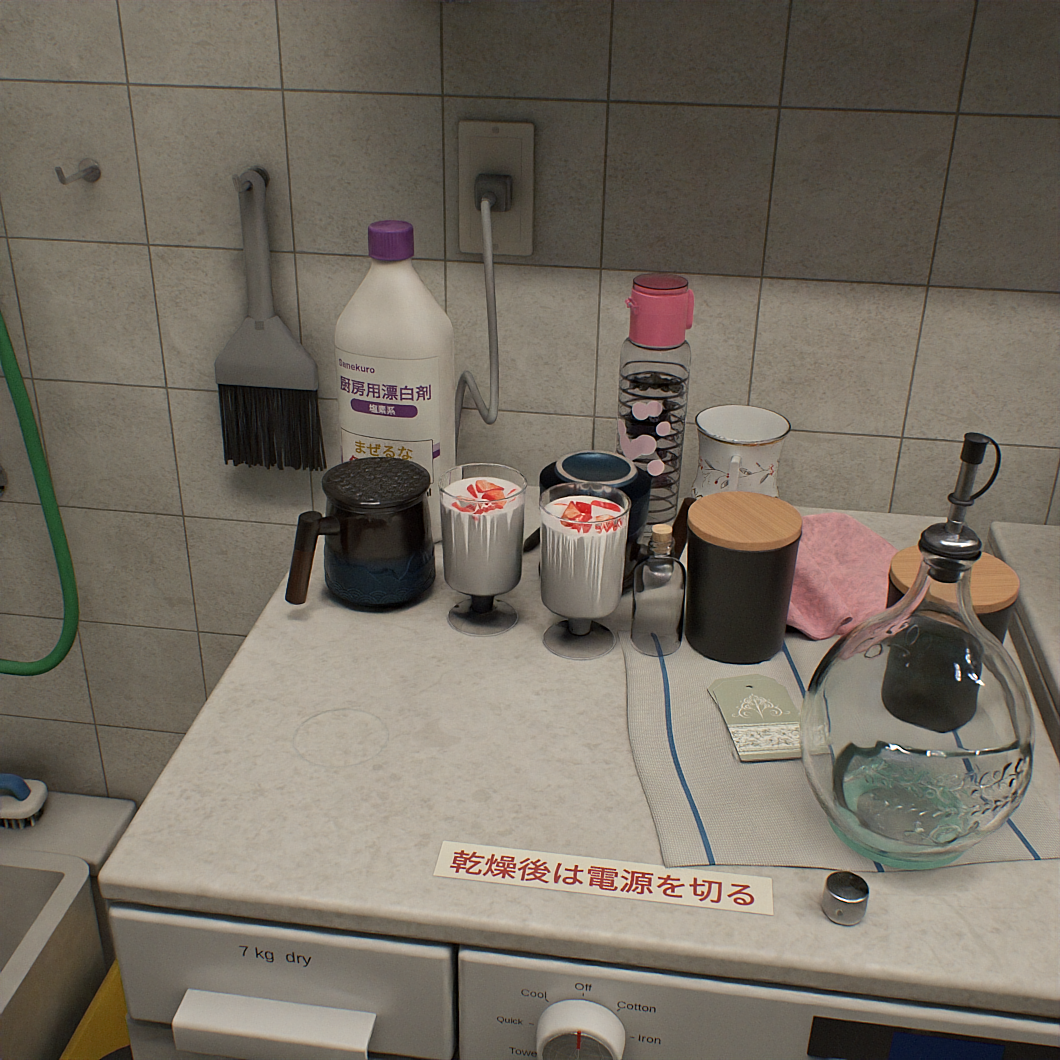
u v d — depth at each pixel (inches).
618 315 46.32
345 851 29.49
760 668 36.46
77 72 45.16
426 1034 29.37
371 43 43.14
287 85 44.24
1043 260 43.11
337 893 28.27
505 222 45.05
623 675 36.13
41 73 45.38
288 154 45.38
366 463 39.46
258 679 35.75
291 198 46.13
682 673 36.18
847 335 45.36
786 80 41.67
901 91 41.29
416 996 28.81
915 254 43.66
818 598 38.27
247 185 44.59
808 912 27.90
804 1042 27.61
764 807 30.95
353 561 38.15
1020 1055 26.78
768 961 26.80
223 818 30.47
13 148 46.86
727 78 41.92
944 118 41.48
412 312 39.33
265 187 45.98
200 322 49.02
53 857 57.66
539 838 29.96
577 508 35.91
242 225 45.70
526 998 28.30
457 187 45.01
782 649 37.34
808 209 43.50
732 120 42.52
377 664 36.50
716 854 29.42
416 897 28.18
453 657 36.87
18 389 49.76
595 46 42.08
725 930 27.40
